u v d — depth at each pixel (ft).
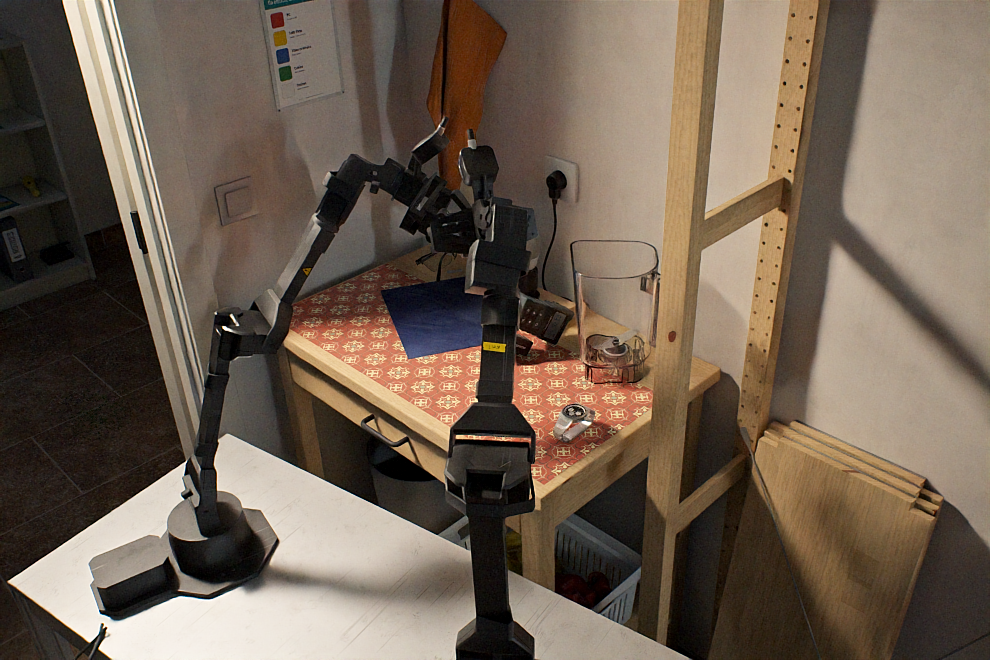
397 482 6.532
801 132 4.394
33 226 13.063
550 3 5.379
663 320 4.304
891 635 4.903
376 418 5.617
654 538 4.984
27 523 8.676
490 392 3.598
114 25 5.012
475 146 4.052
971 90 3.901
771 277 4.830
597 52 5.269
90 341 11.531
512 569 6.724
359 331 5.981
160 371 10.873
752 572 5.461
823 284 4.791
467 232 4.180
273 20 5.659
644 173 5.367
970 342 4.338
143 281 6.225
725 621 5.703
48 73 12.586
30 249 13.146
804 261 4.819
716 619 6.241
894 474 4.836
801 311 4.954
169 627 4.704
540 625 4.627
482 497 3.381
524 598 4.783
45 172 12.636
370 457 6.911
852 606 5.030
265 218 6.141
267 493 5.571
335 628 4.659
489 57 5.844
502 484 3.353
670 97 5.027
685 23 3.598
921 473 4.808
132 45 5.080
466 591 4.839
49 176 12.577
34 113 11.996
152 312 6.345
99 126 5.679
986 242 4.103
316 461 6.746
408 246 7.168
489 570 3.600
